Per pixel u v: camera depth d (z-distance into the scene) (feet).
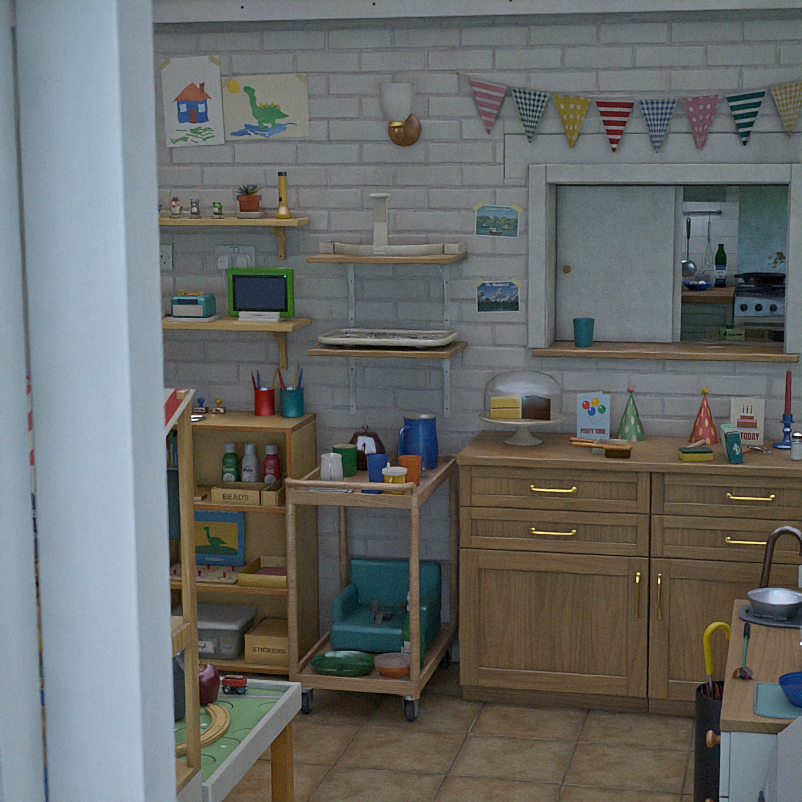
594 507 16.668
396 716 17.053
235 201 18.509
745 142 17.150
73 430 3.993
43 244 3.935
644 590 16.683
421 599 18.370
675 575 16.587
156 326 4.103
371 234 18.225
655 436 17.808
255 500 18.041
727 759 10.248
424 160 17.953
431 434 17.869
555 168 17.600
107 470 3.990
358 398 18.549
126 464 3.976
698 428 17.389
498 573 17.029
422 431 17.822
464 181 17.892
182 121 18.496
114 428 3.968
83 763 4.131
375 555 18.795
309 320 18.425
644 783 15.246
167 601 4.233
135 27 3.917
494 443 17.475
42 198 3.917
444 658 18.448
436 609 18.076
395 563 18.389
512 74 17.593
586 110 17.420
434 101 17.829
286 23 18.063
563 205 18.318
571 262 18.398
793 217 17.126
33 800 4.094
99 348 3.944
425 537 18.631
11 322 3.902
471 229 17.959
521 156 17.712
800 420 17.491
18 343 3.941
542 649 17.051
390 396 18.461
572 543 16.778
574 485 16.706
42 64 3.864
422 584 18.340
